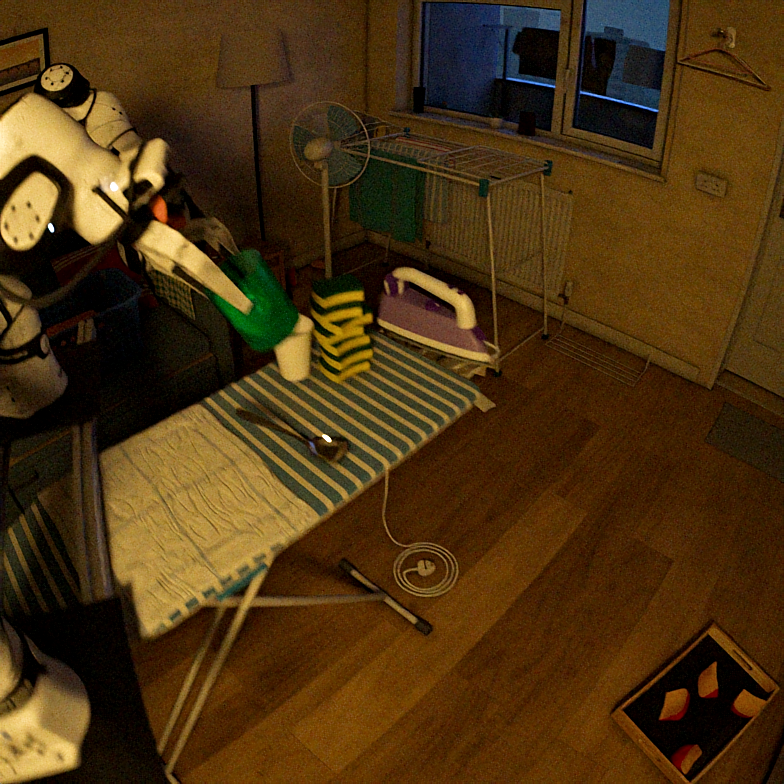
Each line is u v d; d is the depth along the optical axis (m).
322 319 1.007
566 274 2.924
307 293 3.247
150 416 1.999
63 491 0.812
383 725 1.293
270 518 0.814
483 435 2.298
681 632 1.506
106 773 0.411
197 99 2.456
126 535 0.758
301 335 1.030
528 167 2.784
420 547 1.828
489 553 1.810
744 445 2.229
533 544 1.840
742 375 2.661
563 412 2.427
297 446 0.948
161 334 2.070
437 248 3.363
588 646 1.498
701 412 2.433
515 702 1.354
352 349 1.098
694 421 2.380
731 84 1.858
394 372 1.131
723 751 1.081
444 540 1.855
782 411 2.437
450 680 1.419
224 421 0.991
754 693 1.259
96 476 0.831
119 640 0.565
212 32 2.317
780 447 2.209
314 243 3.545
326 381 1.101
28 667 0.395
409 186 2.500
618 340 2.855
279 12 2.538
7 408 0.895
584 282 2.866
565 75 2.475
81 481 0.790
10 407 0.898
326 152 2.263
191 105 2.447
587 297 2.894
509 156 2.611
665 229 2.412
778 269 2.300
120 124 0.884
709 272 2.340
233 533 0.785
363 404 1.047
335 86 3.085
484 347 1.167
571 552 1.807
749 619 1.507
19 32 1.563
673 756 1.122
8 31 1.518
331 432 0.981
